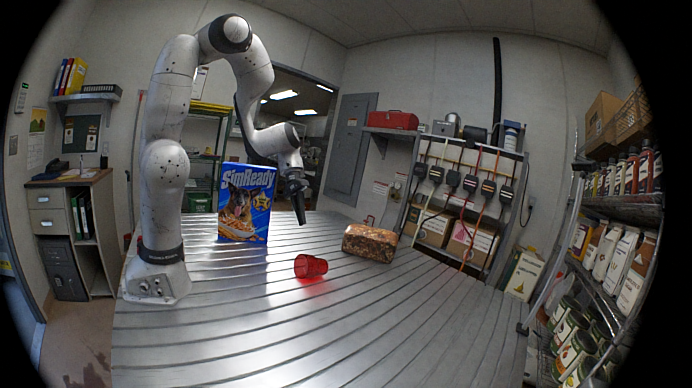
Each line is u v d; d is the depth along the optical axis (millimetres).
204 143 1625
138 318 293
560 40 493
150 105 288
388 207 1947
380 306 585
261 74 478
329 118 2525
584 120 567
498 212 892
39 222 362
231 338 363
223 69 1487
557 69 639
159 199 327
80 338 409
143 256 357
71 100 516
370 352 401
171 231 390
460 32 1207
